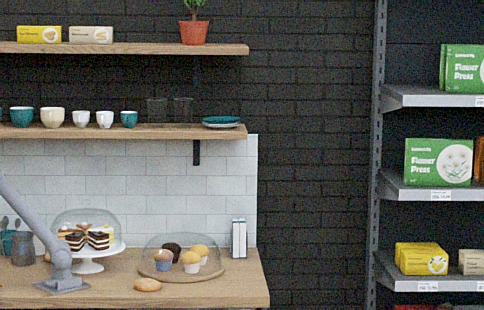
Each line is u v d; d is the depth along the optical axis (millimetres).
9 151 3654
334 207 3767
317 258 3800
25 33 3444
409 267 3412
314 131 3710
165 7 3599
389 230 3743
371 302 3764
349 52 3663
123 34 3608
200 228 3744
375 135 3648
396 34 3610
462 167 3344
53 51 3387
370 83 3688
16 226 3611
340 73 3676
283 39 3642
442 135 3687
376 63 3601
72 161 3673
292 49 3650
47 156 3664
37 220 3163
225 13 3614
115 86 3641
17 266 3467
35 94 3631
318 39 3649
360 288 3830
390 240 3750
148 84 3646
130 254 3642
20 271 3407
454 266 3537
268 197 3746
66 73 3623
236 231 3585
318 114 3699
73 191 3693
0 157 3656
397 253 3538
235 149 3696
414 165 3339
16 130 3437
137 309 3207
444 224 3750
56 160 3669
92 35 3459
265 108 3685
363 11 3639
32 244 3489
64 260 3161
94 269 3409
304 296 3824
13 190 3131
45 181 3681
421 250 3465
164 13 3602
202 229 3745
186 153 3689
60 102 3641
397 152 3690
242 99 3674
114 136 3451
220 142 3689
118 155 3678
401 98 3259
